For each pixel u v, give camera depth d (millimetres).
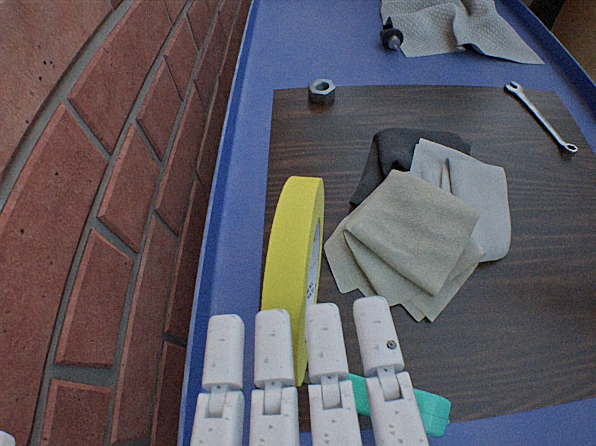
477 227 260
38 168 169
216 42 534
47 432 155
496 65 414
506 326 237
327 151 344
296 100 391
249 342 250
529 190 301
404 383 99
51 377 171
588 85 355
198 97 449
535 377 214
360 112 373
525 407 204
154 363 298
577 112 359
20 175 157
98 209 235
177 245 383
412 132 318
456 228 241
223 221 308
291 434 90
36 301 163
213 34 516
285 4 541
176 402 336
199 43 449
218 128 550
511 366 221
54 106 185
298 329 140
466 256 236
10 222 148
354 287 264
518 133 342
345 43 455
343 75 413
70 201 198
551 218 283
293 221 151
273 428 92
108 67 238
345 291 264
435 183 286
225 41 606
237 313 263
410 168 299
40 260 169
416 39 447
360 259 262
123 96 262
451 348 234
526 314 240
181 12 387
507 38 431
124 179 266
